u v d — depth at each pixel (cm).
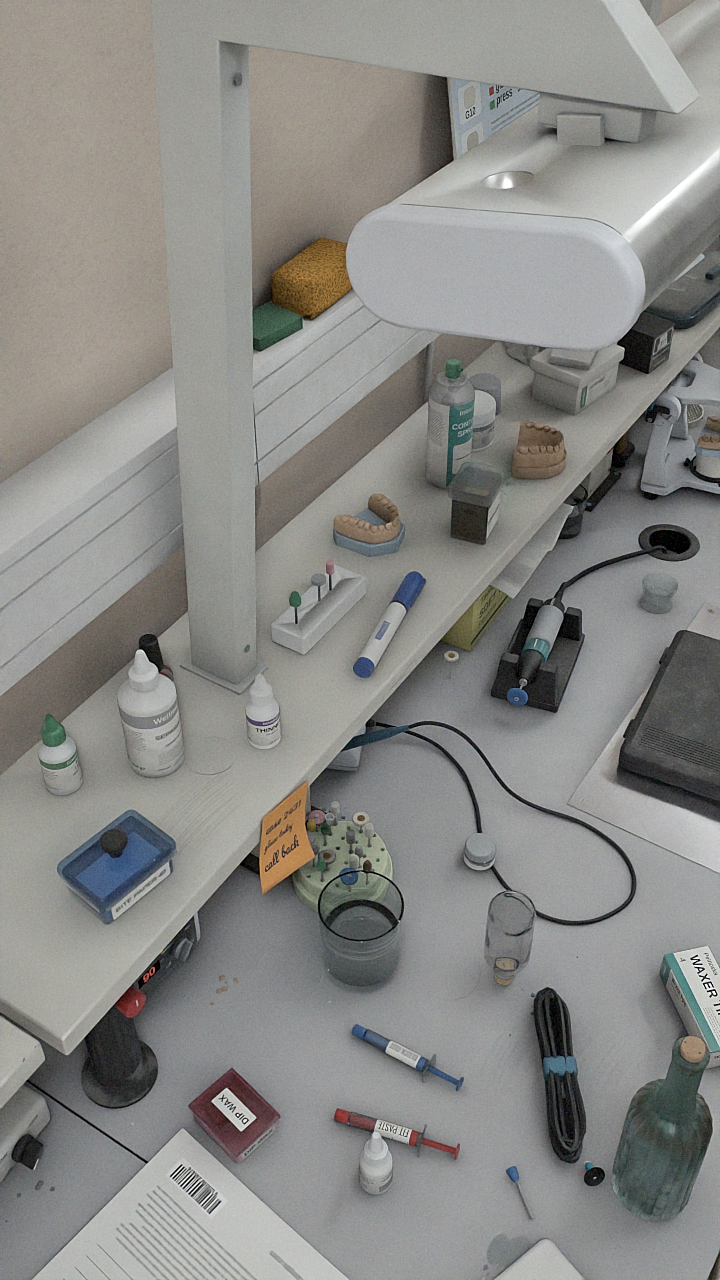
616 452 168.2
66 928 91.1
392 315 63.0
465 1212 96.3
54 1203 96.9
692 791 126.8
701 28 79.4
